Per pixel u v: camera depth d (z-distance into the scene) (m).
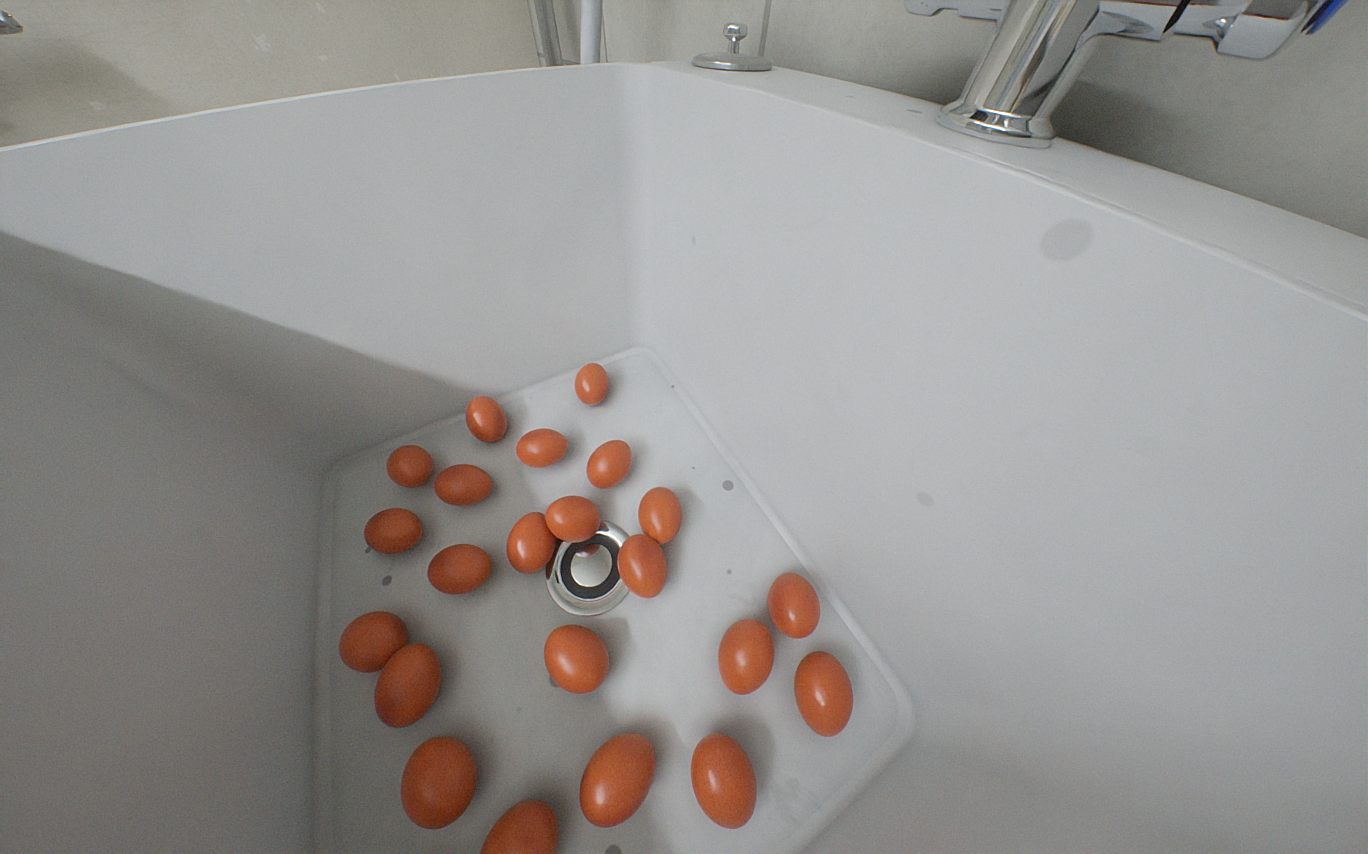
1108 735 0.132
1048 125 0.129
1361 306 0.063
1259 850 0.084
